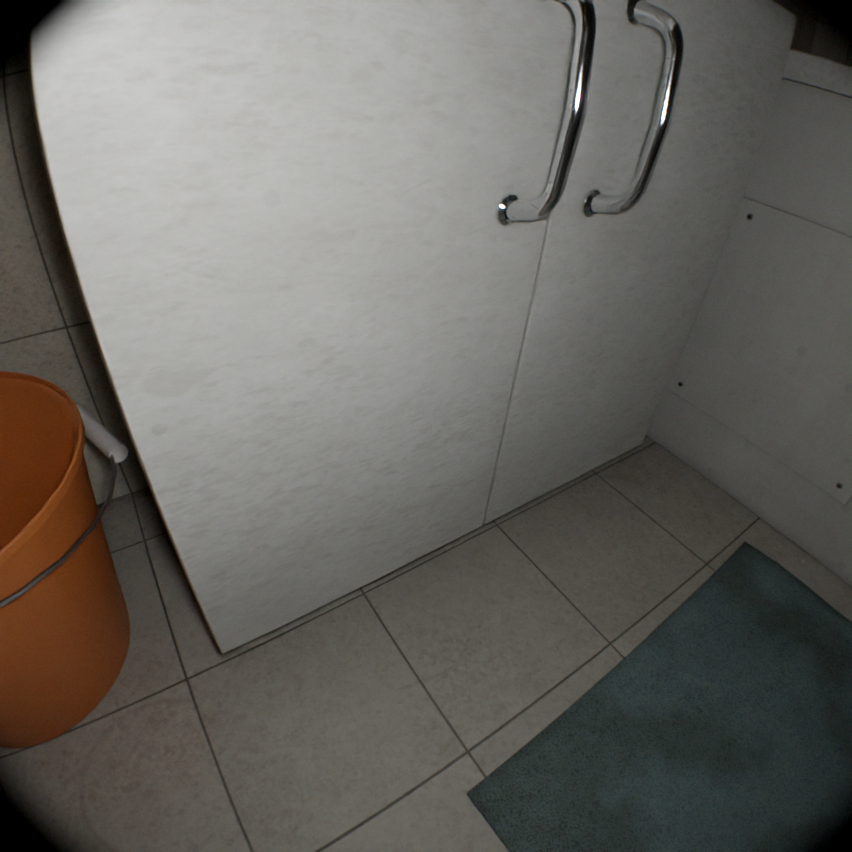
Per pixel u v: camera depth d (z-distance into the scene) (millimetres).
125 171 189
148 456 269
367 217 265
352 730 445
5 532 481
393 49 221
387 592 565
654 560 633
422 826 387
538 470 551
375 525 430
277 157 221
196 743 418
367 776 415
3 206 393
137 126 182
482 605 562
